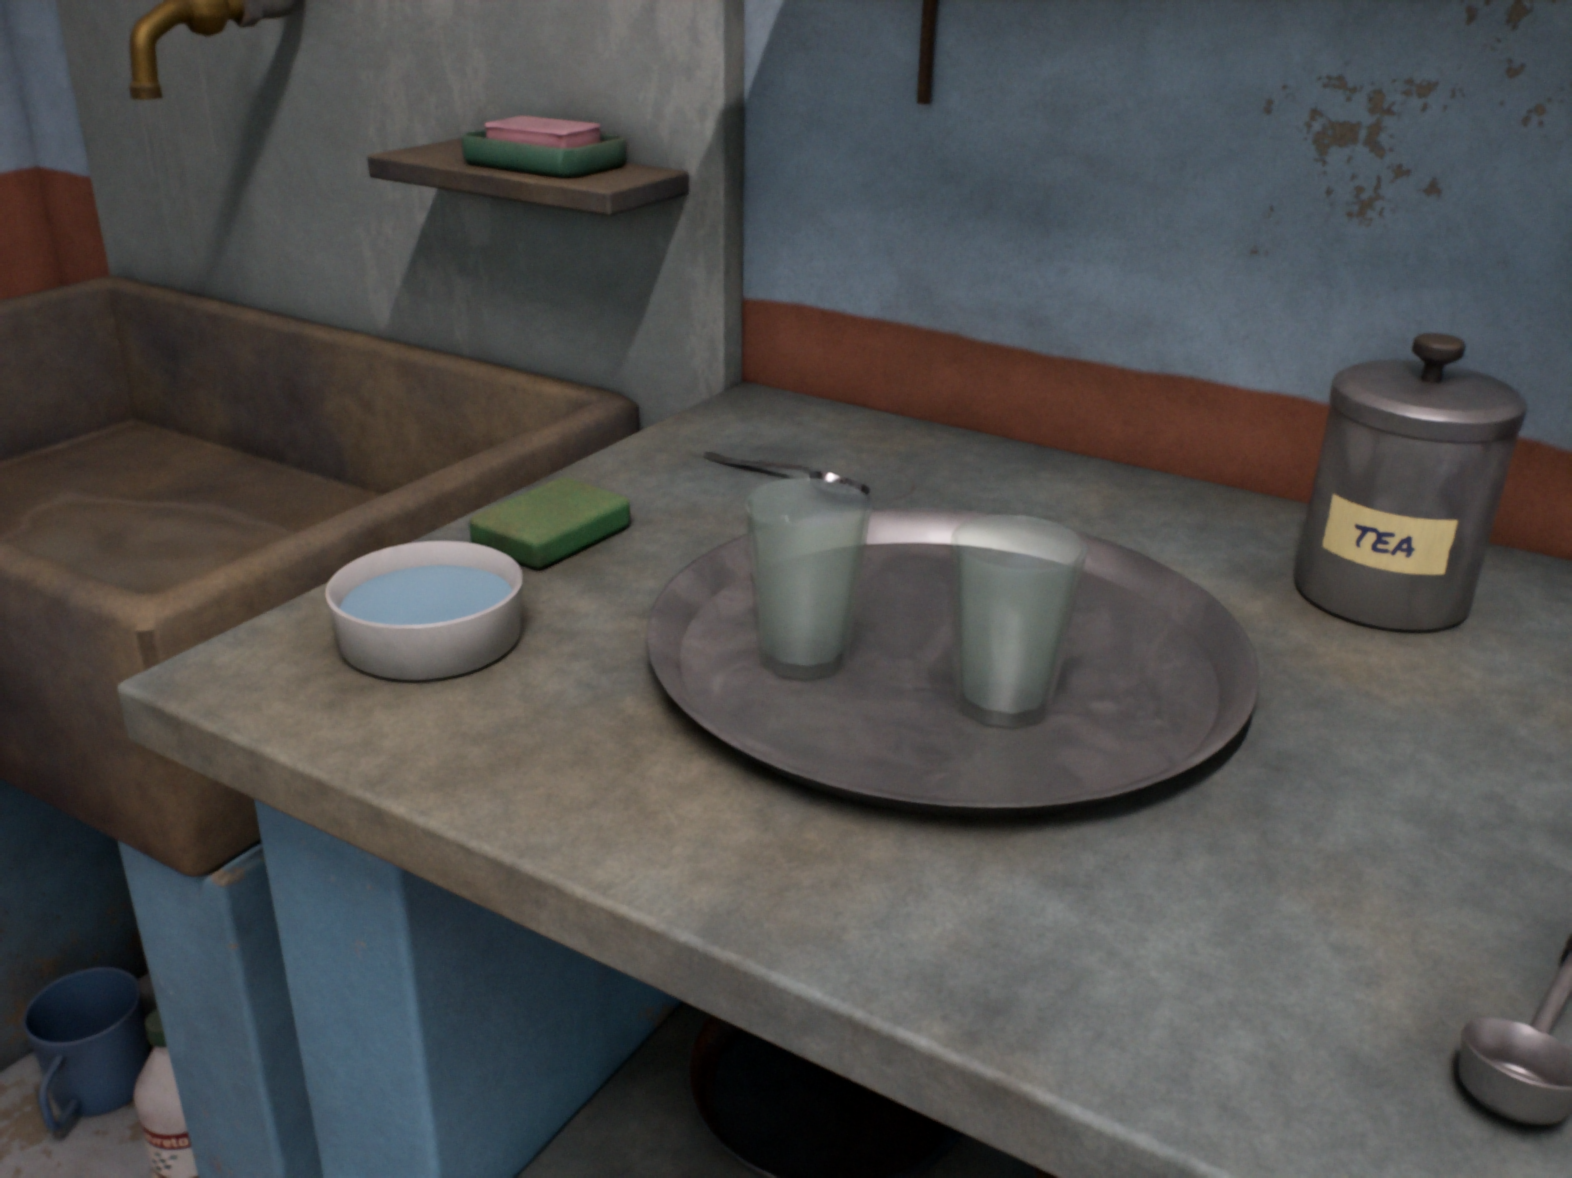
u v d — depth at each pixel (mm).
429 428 1272
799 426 1044
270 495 1345
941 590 796
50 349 1412
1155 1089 472
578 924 567
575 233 1137
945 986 515
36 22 1442
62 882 1500
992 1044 489
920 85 958
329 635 743
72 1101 1415
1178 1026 499
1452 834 605
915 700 688
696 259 1084
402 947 741
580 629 754
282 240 1325
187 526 1278
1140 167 910
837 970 521
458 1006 793
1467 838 602
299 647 730
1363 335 876
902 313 1041
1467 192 816
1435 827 609
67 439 1452
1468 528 743
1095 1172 468
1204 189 894
